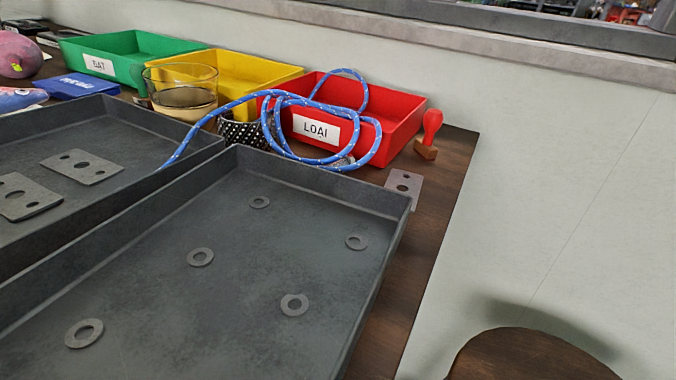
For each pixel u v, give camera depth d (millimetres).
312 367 207
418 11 526
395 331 237
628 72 425
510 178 569
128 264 258
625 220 521
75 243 232
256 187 358
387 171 420
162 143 417
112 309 226
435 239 322
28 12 942
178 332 217
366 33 547
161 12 733
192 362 202
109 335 211
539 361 518
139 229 280
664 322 567
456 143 509
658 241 515
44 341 204
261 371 202
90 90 508
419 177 410
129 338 210
